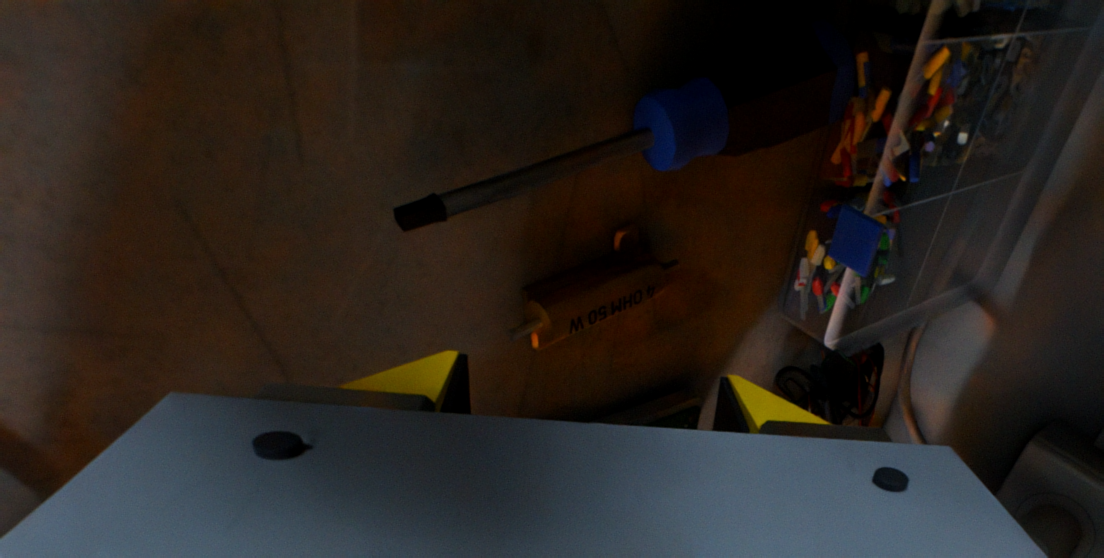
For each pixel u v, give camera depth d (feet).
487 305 0.786
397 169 0.640
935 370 1.722
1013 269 1.506
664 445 0.417
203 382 0.634
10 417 0.561
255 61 0.534
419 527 0.319
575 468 0.381
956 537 0.382
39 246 0.516
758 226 1.031
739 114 0.770
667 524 0.350
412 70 0.604
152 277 0.566
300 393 0.434
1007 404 1.636
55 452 0.593
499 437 0.395
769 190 1.002
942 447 0.474
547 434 0.407
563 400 0.959
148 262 0.559
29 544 0.276
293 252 0.621
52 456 0.594
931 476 0.437
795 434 0.494
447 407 0.503
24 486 0.594
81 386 0.578
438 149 0.654
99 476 0.315
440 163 0.662
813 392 1.307
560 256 0.816
